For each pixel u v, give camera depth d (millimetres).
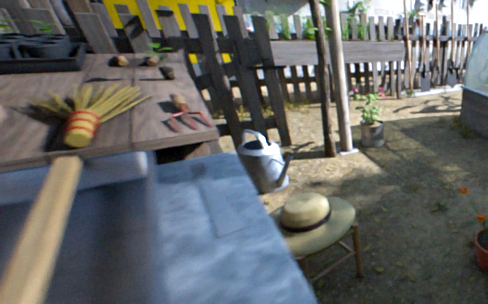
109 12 2937
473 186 2145
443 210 1857
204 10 2501
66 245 411
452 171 2312
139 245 423
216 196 537
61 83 927
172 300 359
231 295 372
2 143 593
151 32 2346
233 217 493
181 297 364
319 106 3345
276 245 452
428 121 3256
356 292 1281
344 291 1280
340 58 2066
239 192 559
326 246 1081
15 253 314
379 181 2083
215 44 1739
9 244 404
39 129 657
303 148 2411
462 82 5153
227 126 1961
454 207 1897
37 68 984
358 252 1274
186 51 1670
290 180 1987
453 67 4541
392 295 1285
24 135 628
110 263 393
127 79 1024
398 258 1474
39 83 908
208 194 540
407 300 1271
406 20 3768
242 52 1838
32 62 972
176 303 356
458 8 6020
